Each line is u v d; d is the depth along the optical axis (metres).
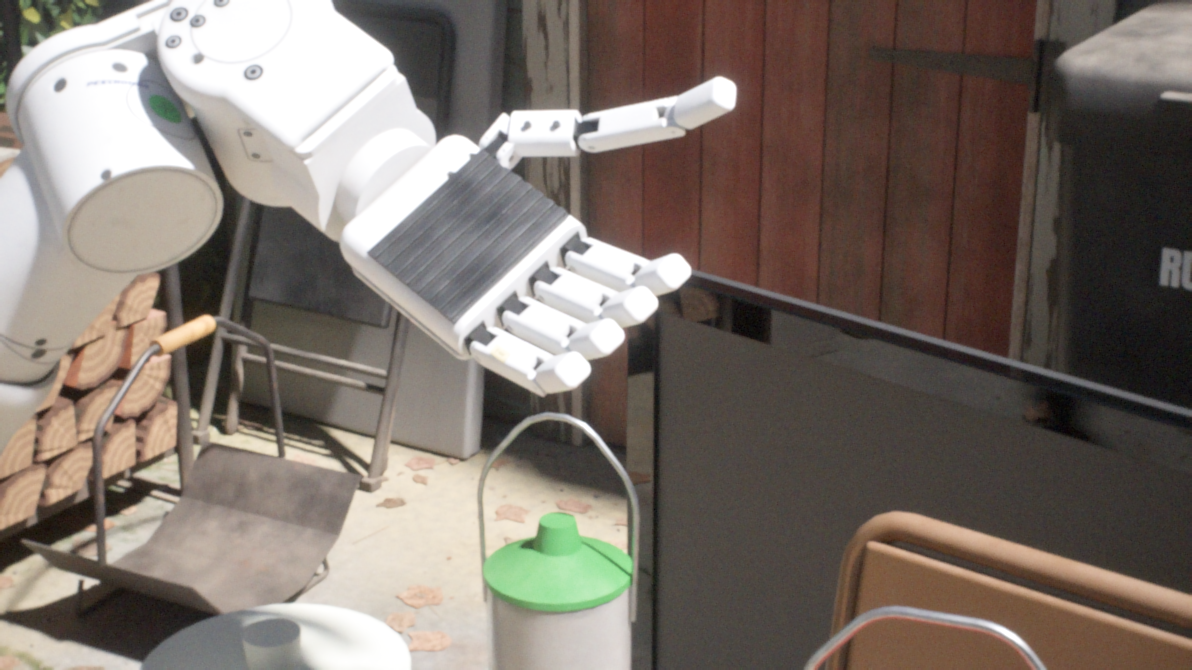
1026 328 2.902
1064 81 2.139
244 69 0.826
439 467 3.375
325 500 2.967
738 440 2.169
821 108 3.001
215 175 3.966
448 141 0.847
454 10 3.242
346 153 0.828
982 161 2.881
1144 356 2.231
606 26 3.168
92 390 2.982
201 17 0.844
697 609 2.293
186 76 0.829
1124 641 1.232
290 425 3.549
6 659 2.729
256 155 0.865
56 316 0.888
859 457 2.045
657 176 3.206
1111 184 2.173
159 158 0.837
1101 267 2.218
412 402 3.429
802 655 2.186
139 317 3.027
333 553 3.052
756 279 3.164
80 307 0.891
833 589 2.124
